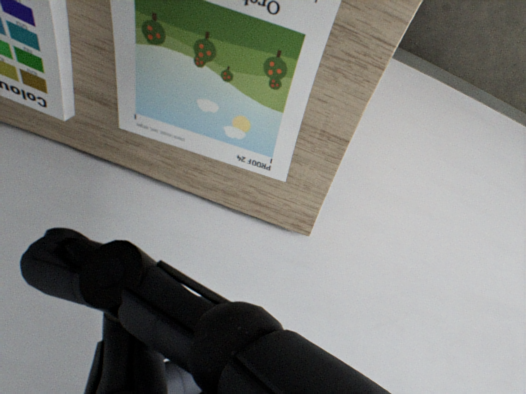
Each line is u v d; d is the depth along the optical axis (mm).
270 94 383
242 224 480
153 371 64
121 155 402
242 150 421
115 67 335
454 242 692
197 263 411
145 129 385
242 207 474
